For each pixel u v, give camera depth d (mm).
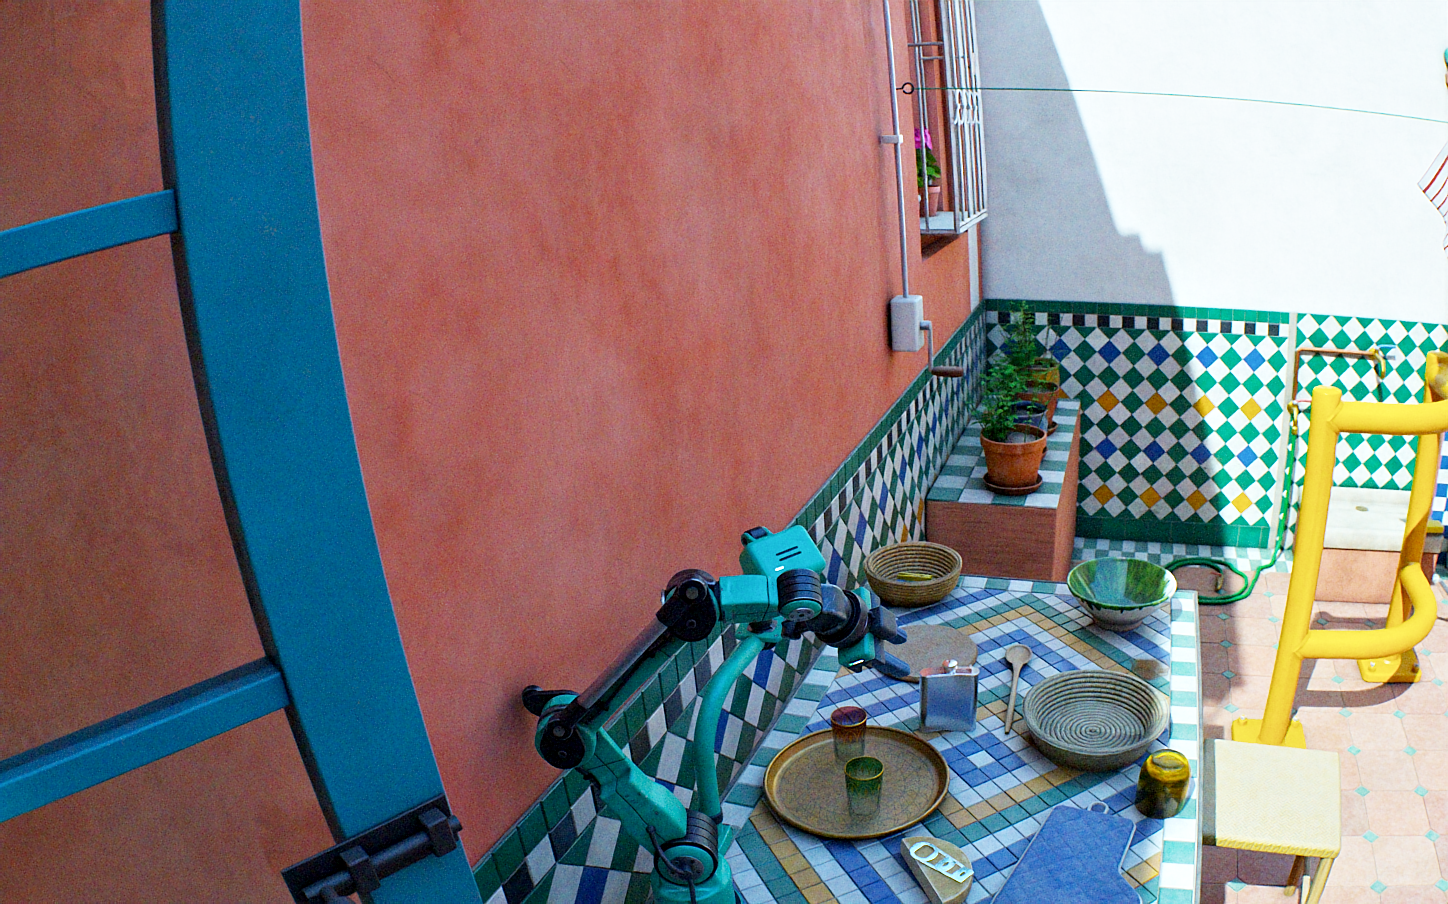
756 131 1499
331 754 493
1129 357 3504
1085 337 3551
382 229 766
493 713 947
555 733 877
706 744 1124
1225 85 3007
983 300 3650
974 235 3459
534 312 984
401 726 526
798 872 1204
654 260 1217
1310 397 3236
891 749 1450
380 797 520
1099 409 3618
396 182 775
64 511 497
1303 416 3271
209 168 394
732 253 1439
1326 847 1400
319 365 458
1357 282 3022
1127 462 3638
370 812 516
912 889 1147
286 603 464
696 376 1350
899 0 2355
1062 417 3384
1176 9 2983
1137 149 3235
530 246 968
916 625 1799
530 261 970
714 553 1439
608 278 1116
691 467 1351
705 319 1366
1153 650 1625
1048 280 3546
